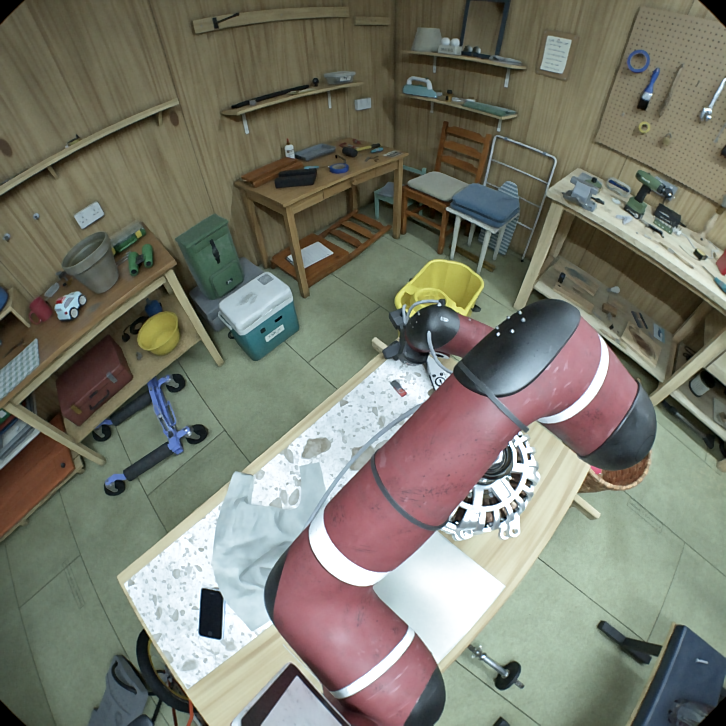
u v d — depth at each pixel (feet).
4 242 3.123
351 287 7.259
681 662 1.815
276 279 5.880
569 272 6.390
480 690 2.911
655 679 1.844
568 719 2.466
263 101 4.700
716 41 2.109
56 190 3.385
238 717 0.418
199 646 1.720
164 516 4.486
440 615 1.887
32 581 3.495
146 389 5.926
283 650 1.754
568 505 2.267
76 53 2.435
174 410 5.643
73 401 4.222
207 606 1.893
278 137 5.902
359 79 6.075
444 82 5.919
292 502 2.441
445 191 6.800
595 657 2.907
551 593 3.605
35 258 3.663
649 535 3.813
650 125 3.539
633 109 3.580
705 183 3.379
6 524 3.799
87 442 5.210
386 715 0.750
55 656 2.854
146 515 4.470
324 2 4.155
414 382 3.030
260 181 5.553
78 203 3.793
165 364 5.138
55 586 3.522
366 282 7.336
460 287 5.816
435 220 8.817
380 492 0.901
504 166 6.540
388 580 2.072
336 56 5.265
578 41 3.462
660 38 2.572
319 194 5.609
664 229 3.903
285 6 3.829
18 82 2.164
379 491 0.905
